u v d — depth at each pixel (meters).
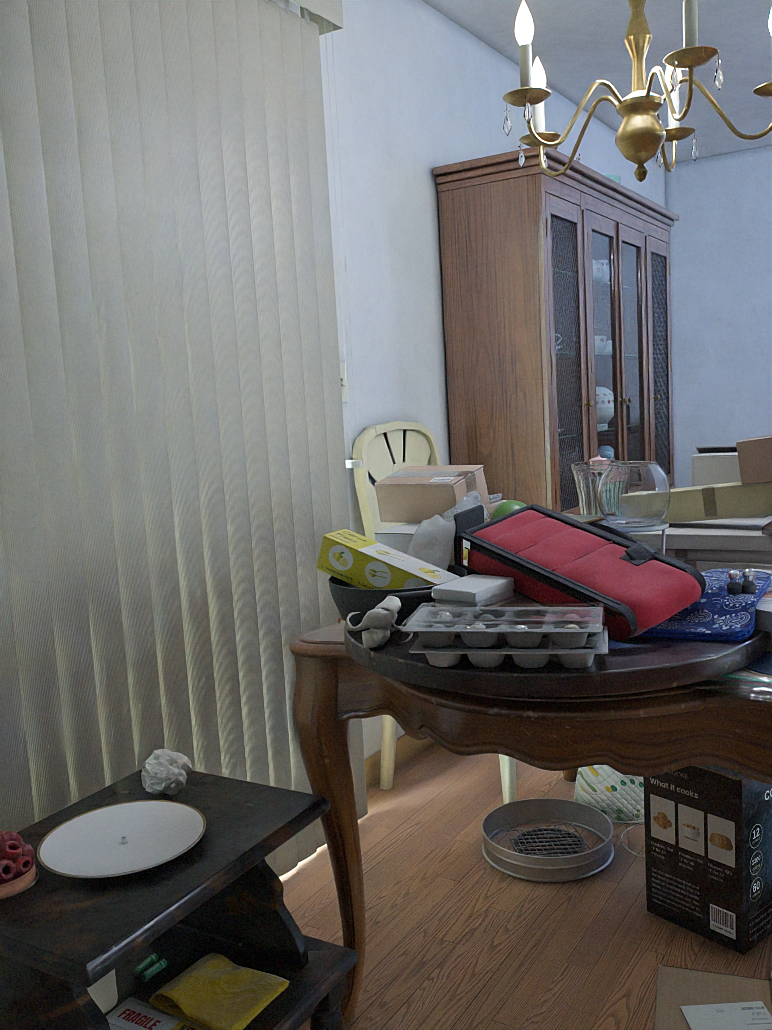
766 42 3.530
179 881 1.307
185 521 1.973
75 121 1.720
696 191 5.322
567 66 3.668
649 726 1.261
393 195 2.861
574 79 3.826
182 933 1.643
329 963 1.557
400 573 1.475
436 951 1.947
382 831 2.505
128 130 1.819
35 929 1.204
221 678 2.082
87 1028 1.221
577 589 1.305
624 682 1.166
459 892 2.174
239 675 2.140
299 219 2.292
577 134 4.190
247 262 2.126
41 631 1.667
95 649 1.781
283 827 1.465
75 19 1.710
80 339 1.729
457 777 2.833
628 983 1.807
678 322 5.474
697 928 1.951
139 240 1.848
